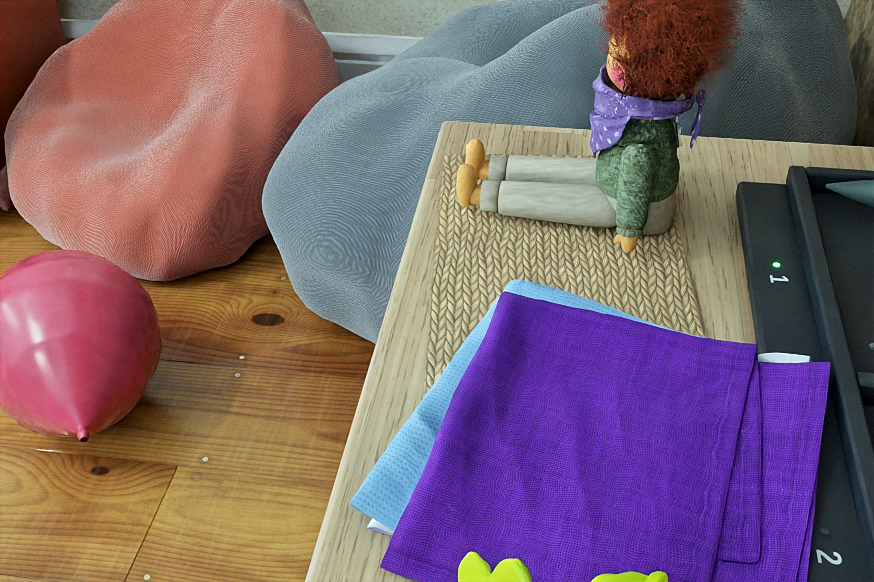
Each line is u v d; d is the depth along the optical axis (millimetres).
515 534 393
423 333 499
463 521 397
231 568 1067
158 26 1549
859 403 424
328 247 1176
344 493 421
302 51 1447
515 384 446
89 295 1120
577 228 564
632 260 540
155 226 1383
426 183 607
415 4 1690
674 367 454
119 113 1529
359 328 1300
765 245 532
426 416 430
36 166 1463
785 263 519
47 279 1114
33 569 1069
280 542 1092
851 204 561
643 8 472
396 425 451
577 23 1010
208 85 1476
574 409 436
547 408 437
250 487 1153
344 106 1203
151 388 1281
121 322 1130
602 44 994
